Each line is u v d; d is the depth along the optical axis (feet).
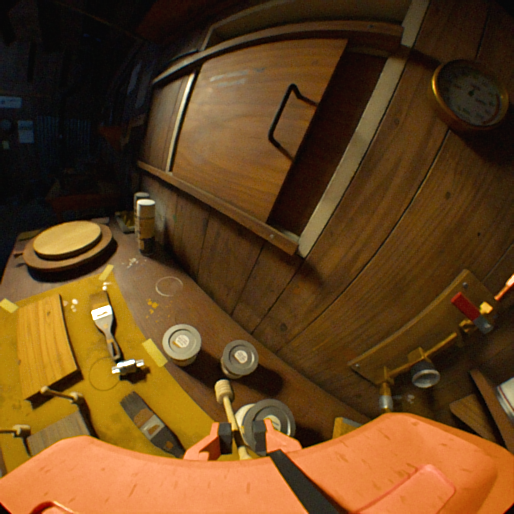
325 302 0.864
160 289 1.326
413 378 0.420
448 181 0.333
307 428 0.712
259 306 1.196
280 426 0.526
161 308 1.170
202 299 1.453
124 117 2.139
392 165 0.465
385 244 0.591
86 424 0.284
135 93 1.597
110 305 0.909
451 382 0.411
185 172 1.173
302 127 0.584
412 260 0.526
